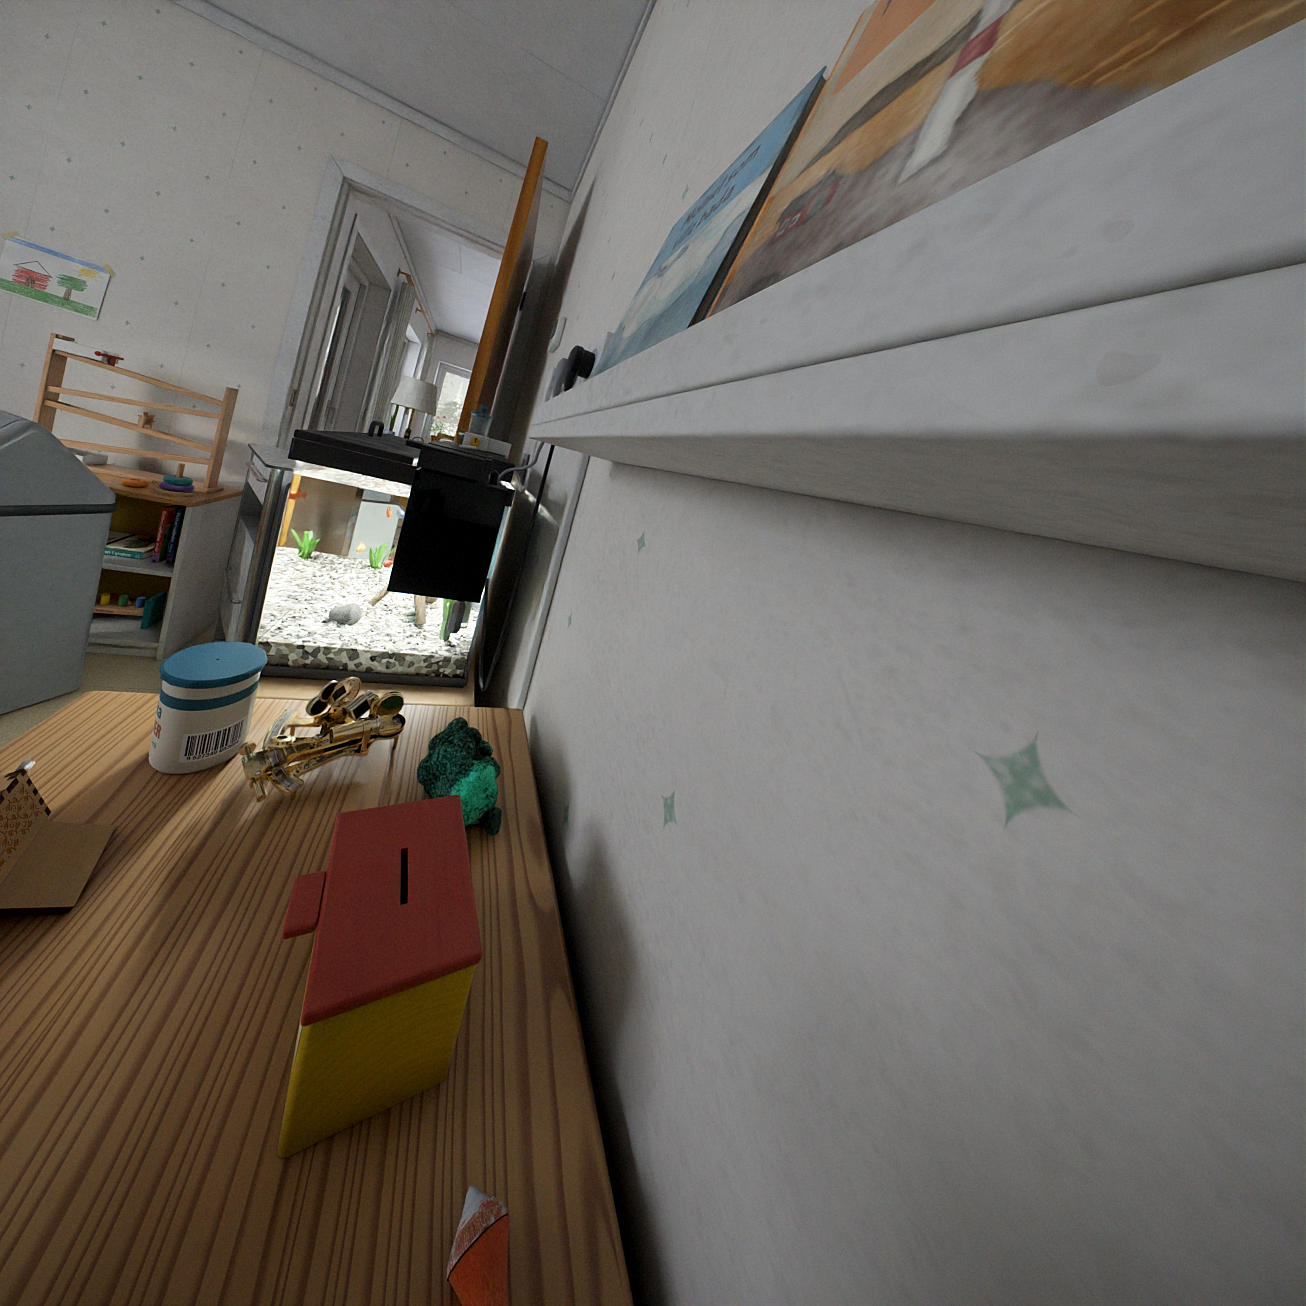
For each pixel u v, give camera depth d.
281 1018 0.195
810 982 0.134
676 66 0.646
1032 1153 0.082
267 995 0.202
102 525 1.118
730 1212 0.137
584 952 0.271
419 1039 0.179
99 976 0.190
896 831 0.123
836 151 0.164
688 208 0.432
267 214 1.593
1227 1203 0.062
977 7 0.123
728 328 0.098
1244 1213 0.060
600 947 0.255
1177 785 0.079
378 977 0.167
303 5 1.357
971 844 0.106
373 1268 0.139
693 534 0.273
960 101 0.110
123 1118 0.154
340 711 0.371
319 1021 0.154
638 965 0.217
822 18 0.272
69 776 0.276
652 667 0.281
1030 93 0.089
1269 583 0.074
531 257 1.900
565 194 2.003
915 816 0.120
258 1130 0.161
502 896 0.285
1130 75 0.070
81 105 1.351
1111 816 0.085
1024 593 0.109
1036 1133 0.082
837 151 0.163
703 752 0.213
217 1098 0.166
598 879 0.278
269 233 1.604
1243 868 0.070
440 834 0.239
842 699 0.151
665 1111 0.175
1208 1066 0.067
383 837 0.227
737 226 0.237
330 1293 0.132
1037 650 0.104
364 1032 0.164
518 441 1.538
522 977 0.241
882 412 0.055
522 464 1.149
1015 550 0.113
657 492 0.339
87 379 1.457
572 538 0.541
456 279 3.597
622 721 0.301
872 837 0.129
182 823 0.270
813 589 0.175
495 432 2.036
